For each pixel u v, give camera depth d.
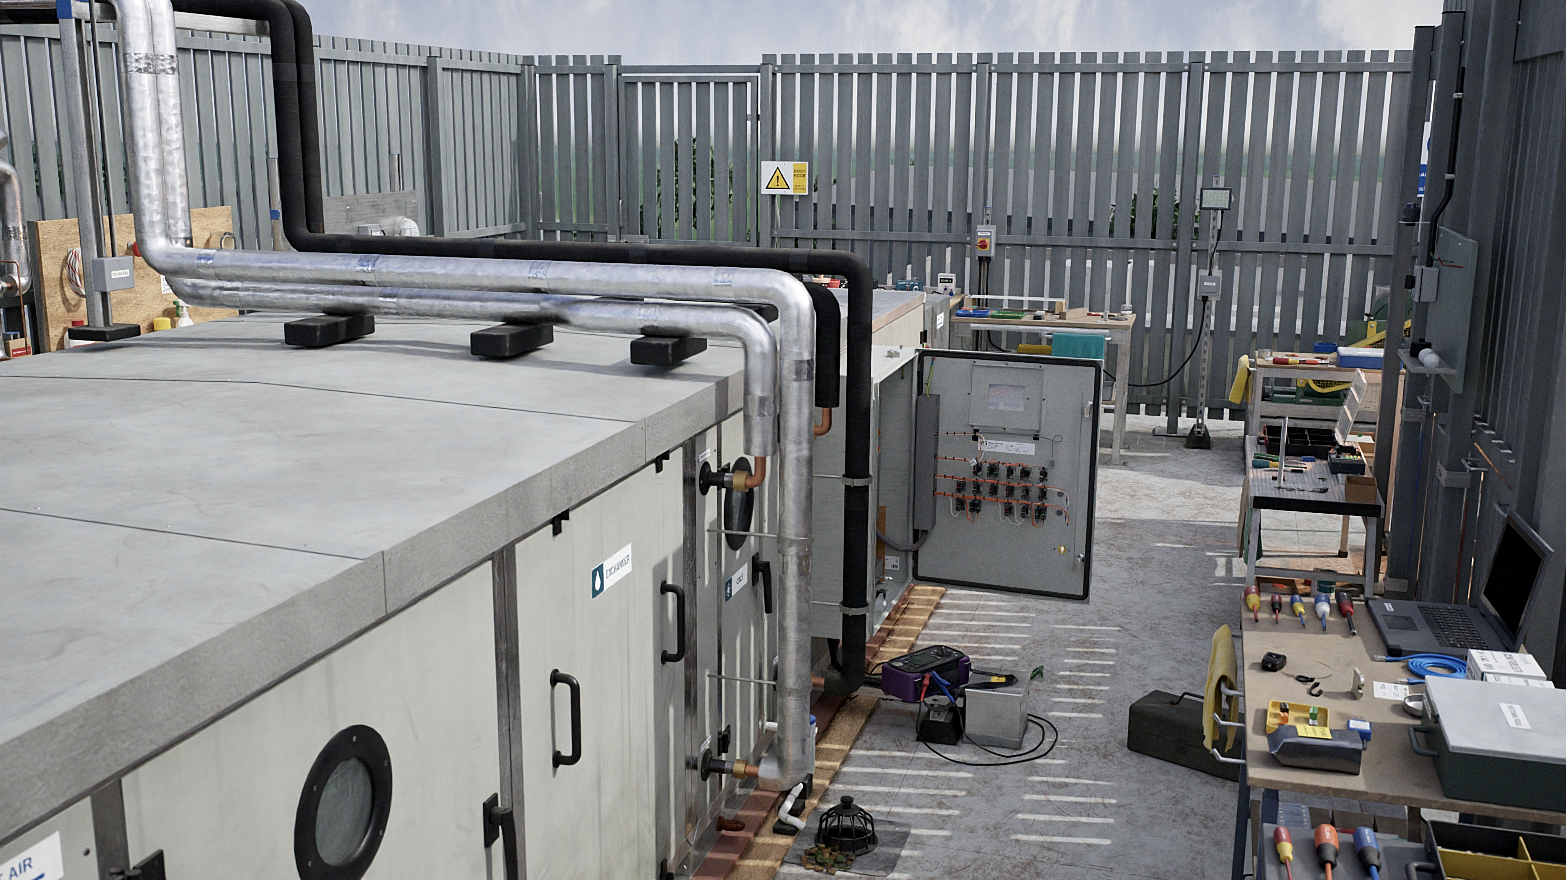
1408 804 2.260
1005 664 4.956
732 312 3.249
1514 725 2.301
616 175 9.273
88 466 2.331
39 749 1.398
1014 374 4.640
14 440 2.489
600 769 2.892
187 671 1.598
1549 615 2.945
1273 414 7.624
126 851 1.601
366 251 4.153
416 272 3.439
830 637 4.375
